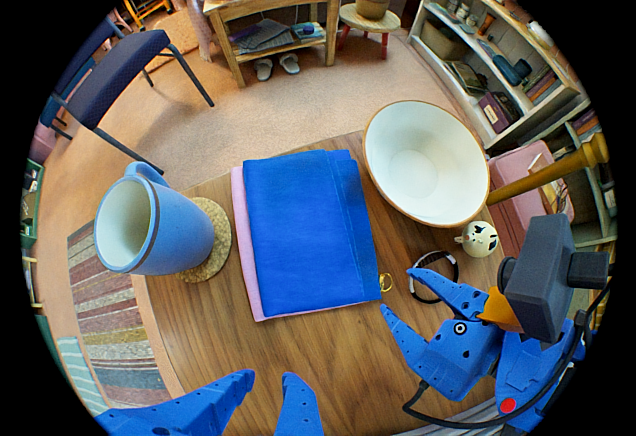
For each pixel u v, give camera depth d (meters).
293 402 0.058
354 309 0.196
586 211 0.494
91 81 0.353
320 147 0.229
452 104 0.871
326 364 0.184
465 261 0.205
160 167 0.781
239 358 0.183
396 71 0.903
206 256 0.192
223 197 0.216
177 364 0.178
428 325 0.192
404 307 0.196
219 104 0.845
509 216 0.422
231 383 0.067
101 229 0.113
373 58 0.920
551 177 0.189
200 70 0.903
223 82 0.876
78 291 0.647
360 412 0.172
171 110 0.846
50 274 0.649
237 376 0.074
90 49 0.315
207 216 0.197
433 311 0.195
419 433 0.154
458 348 0.087
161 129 0.822
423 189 0.213
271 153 0.792
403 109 0.193
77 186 0.767
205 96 0.769
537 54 0.413
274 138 0.806
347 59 0.912
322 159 0.218
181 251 0.141
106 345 0.605
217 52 0.935
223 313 0.193
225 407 0.057
